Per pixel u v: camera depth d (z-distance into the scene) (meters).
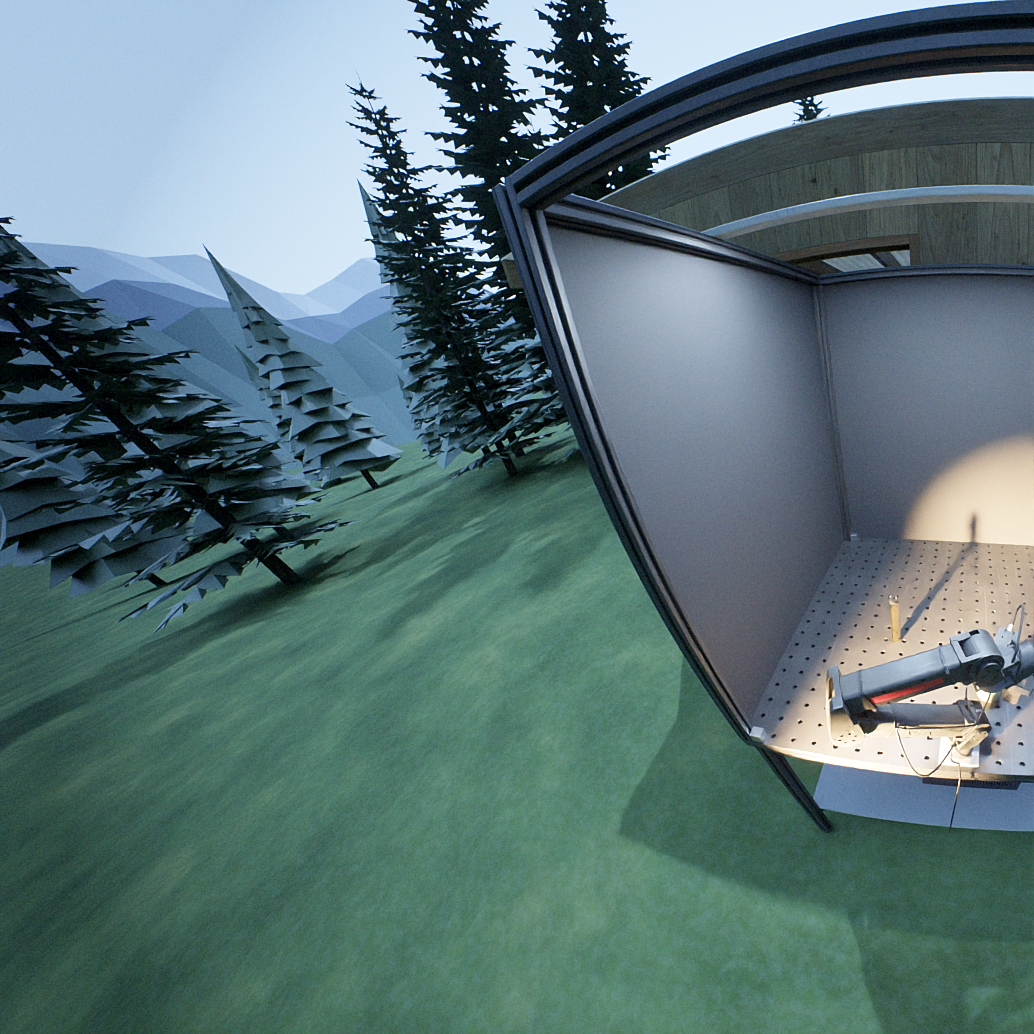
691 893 1.077
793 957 0.931
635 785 1.430
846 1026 0.759
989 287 0.885
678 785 1.455
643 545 0.461
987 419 1.159
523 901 0.909
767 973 0.879
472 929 0.770
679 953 0.892
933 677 0.540
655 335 0.431
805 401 1.014
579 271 0.280
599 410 0.348
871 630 1.089
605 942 0.869
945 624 1.097
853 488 1.399
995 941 0.968
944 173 0.766
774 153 0.744
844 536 1.512
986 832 1.305
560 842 1.144
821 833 1.321
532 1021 0.605
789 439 0.949
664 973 0.828
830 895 1.120
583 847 1.148
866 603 1.190
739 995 0.810
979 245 0.906
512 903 0.891
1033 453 1.208
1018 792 1.220
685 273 0.448
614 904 0.988
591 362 0.339
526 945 0.786
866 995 0.840
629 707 1.806
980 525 1.425
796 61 0.129
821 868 1.204
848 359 1.085
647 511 0.492
